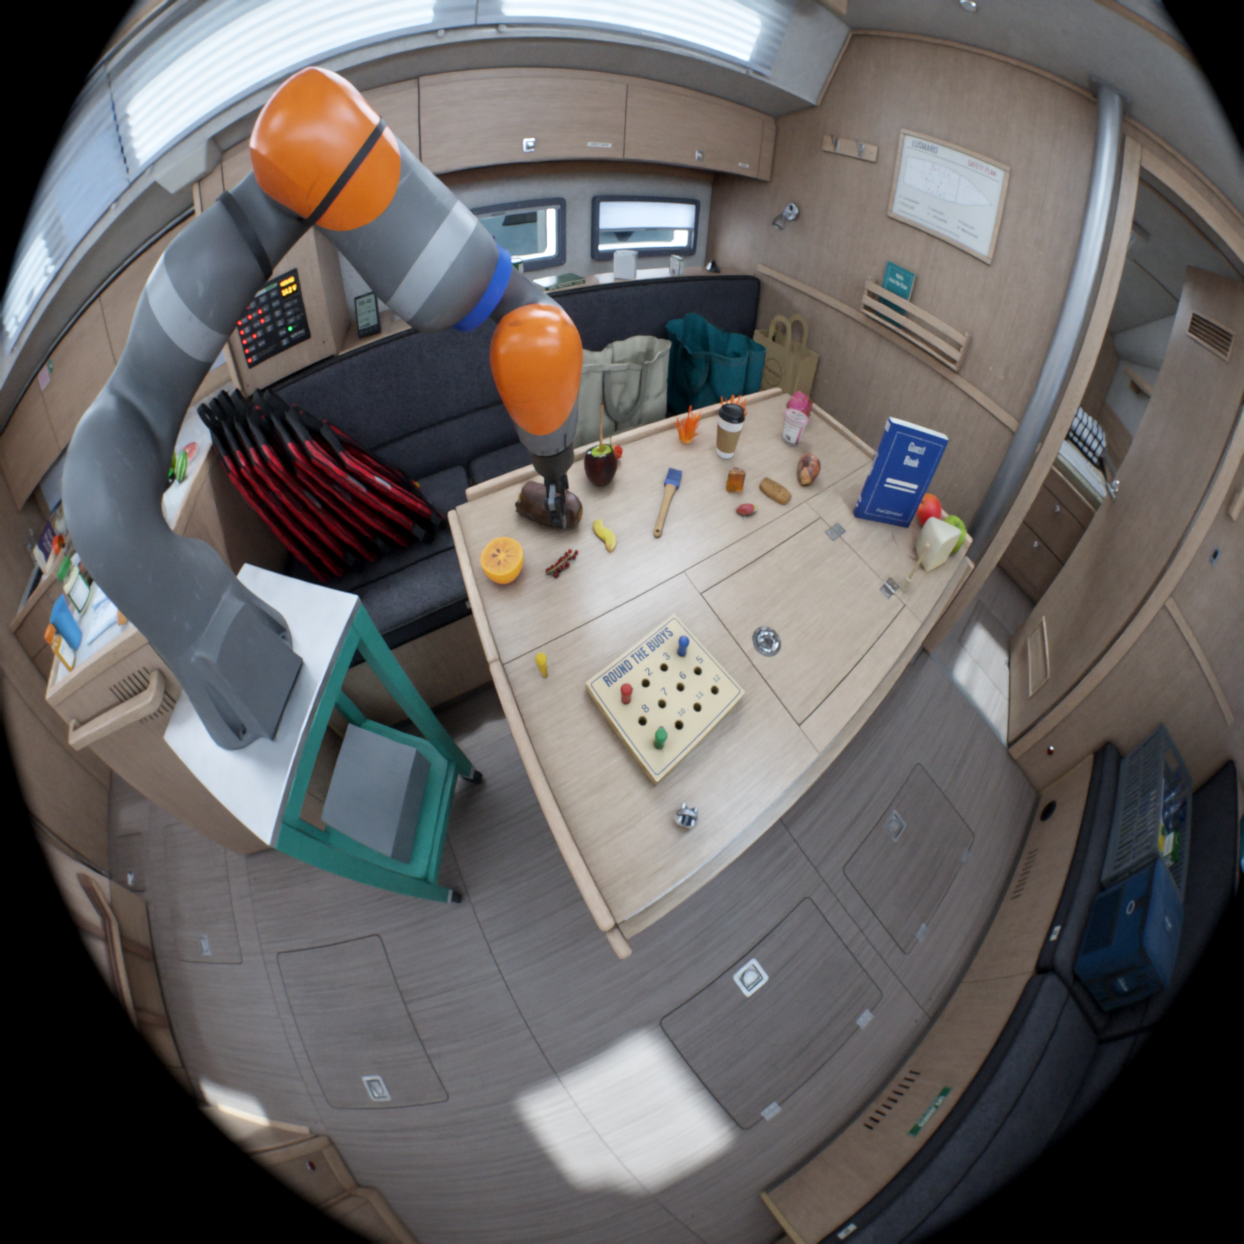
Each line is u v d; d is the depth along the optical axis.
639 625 0.631
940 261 0.975
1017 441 0.849
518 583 0.667
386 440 1.134
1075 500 1.260
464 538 0.725
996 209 0.716
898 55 0.721
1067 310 0.579
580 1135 0.335
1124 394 1.389
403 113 0.676
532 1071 0.467
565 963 0.710
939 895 0.758
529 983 0.654
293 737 0.352
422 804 0.780
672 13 0.691
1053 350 0.661
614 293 1.369
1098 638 0.715
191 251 0.140
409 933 0.667
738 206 1.676
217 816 0.455
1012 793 0.931
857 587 0.708
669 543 0.756
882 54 0.766
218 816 0.458
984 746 1.097
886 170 1.003
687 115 1.119
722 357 1.246
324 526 0.823
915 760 1.108
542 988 0.650
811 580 0.715
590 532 0.761
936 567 0.754
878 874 0.858
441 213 0.313
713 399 1.359
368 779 0.706
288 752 0.336
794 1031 0.560
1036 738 0.919
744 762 0.489
